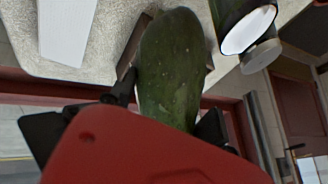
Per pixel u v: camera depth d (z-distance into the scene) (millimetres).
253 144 963
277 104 1161
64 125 71
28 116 67
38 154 60
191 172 51
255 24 189
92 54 323
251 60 287
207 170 52
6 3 222
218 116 102
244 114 987
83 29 253
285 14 310
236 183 55
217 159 58
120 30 285
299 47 1287
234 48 217
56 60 298
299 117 1282
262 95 1091
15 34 262
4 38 504
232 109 1030
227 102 996
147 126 54
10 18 240
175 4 260
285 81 1286
